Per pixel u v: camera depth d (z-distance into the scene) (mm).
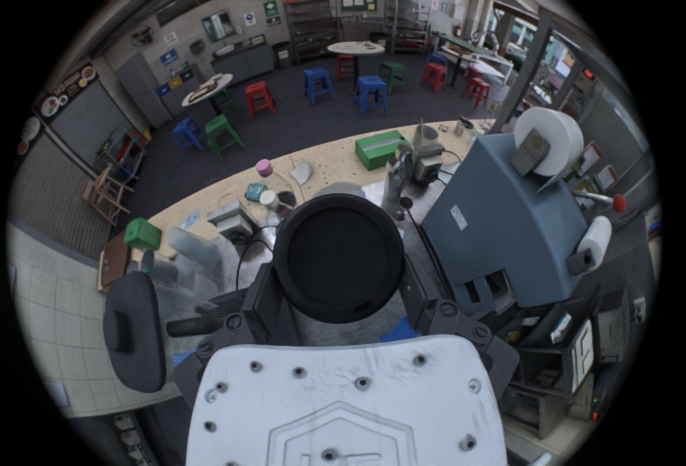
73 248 975
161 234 708
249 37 2462
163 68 2093
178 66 2272
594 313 285
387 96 2373
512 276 264
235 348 56
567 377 245
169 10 1020
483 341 63
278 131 2166
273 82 2890
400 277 113
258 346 59
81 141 1035
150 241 625
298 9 2179
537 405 464
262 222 657
